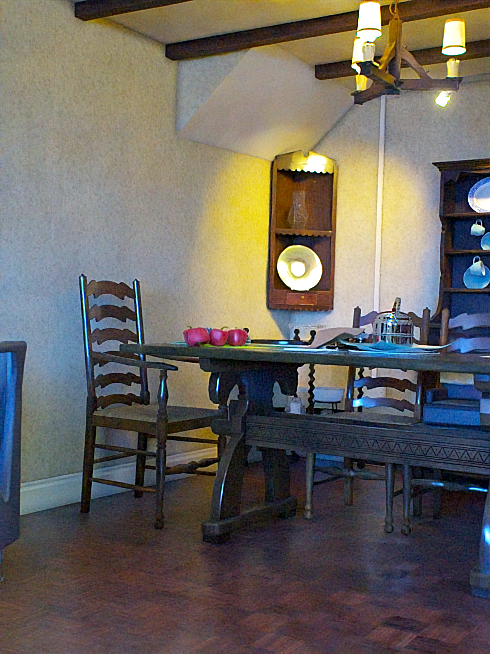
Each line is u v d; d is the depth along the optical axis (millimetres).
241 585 2806
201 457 4772
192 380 4706
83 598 2635
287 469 3780
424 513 3960
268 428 3417
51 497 3835
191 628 2407
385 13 3793
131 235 4249
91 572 2901
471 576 2755
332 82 4985
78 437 3986
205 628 2410
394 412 5194
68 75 3864
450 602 2705
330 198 5415
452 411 3486
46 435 3818
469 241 4928
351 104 5322
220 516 3334
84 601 2608
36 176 3723
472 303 4918
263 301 5289
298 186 5534
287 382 3756
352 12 3876
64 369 3897
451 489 3441
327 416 3812
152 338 4409
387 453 3145
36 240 3734
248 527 3587
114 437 4192
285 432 3377
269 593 2733
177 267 4564
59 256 3849
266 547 3281
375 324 3294
